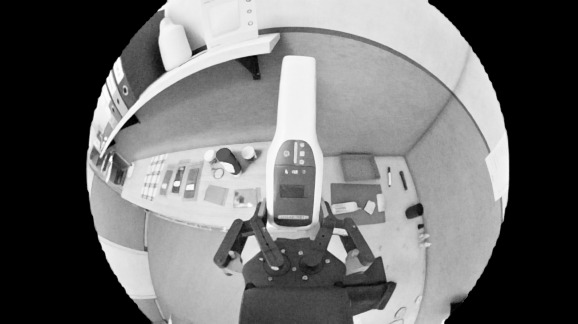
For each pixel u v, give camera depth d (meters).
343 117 0.516
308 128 0.135
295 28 0.212
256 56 0.276
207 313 0.622
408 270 0.422
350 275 0.460
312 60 0.127
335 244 0.544
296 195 0.149
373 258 0.082
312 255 0.086
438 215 0.437
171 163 0.563
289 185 0.147
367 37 0.212
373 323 0.268
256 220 0.128
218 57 0.120
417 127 0.528
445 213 0.383
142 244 0.757
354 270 0.083
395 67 0.280
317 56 0.294
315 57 0.297
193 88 0.316
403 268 0.436
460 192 0.290
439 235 0.388
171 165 0.556
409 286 0.360
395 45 0.205
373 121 0.528
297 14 0.171
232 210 0.467
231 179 0.531
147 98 0.115
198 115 0.429
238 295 0.881
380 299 0.342
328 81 0.372
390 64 0.276
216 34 0.115
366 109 0.470
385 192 0.668
